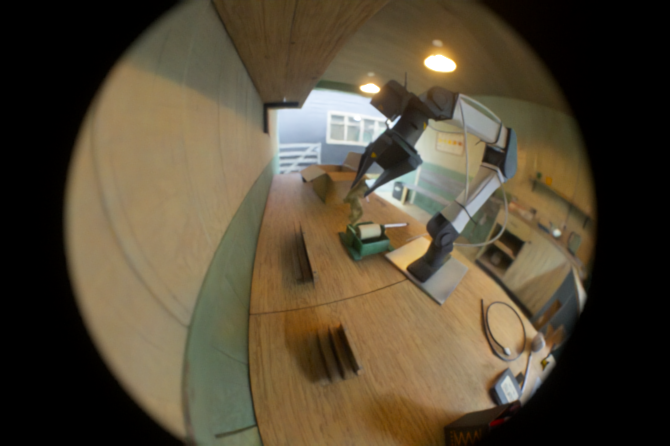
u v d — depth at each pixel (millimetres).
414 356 186
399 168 222
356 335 239
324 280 361
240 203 340
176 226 105
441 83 1369
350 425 87
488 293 271
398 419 84
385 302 304
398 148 205
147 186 64
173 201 101
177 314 78
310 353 205
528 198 883
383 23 543
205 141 158
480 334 180
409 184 3016
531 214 719
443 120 223
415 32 542
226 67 154
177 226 106
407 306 290
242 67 234
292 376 164
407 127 217
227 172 255
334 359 182
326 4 70
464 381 105
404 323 253
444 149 2186
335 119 6819
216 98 161
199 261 140
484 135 196
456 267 373
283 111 3478
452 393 94
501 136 174
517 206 916
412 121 217
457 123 208
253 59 215
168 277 81
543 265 485
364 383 155
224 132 222
